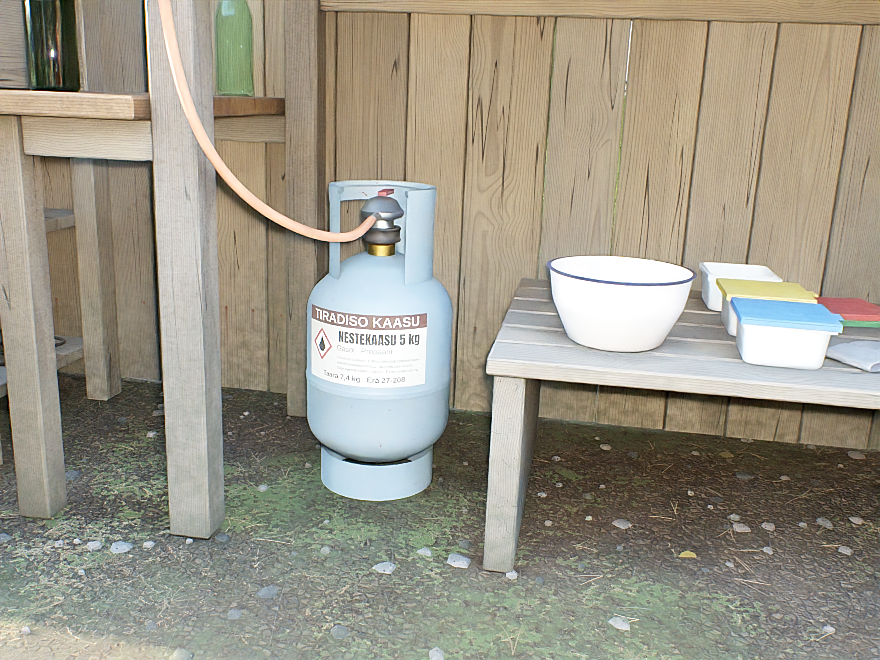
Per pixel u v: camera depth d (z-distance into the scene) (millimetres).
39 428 1233
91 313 1711
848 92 1484
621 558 1233
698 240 1588
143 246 1775
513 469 1137
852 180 1518
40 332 1211
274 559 1193
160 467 1466
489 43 1562
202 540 1236
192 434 1193
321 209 1627
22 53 1416
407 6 1493
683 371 1079
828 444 1642
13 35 1391
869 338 1278
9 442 1543
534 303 1406
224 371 1816
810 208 1541
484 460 1548
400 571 1177
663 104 1539
